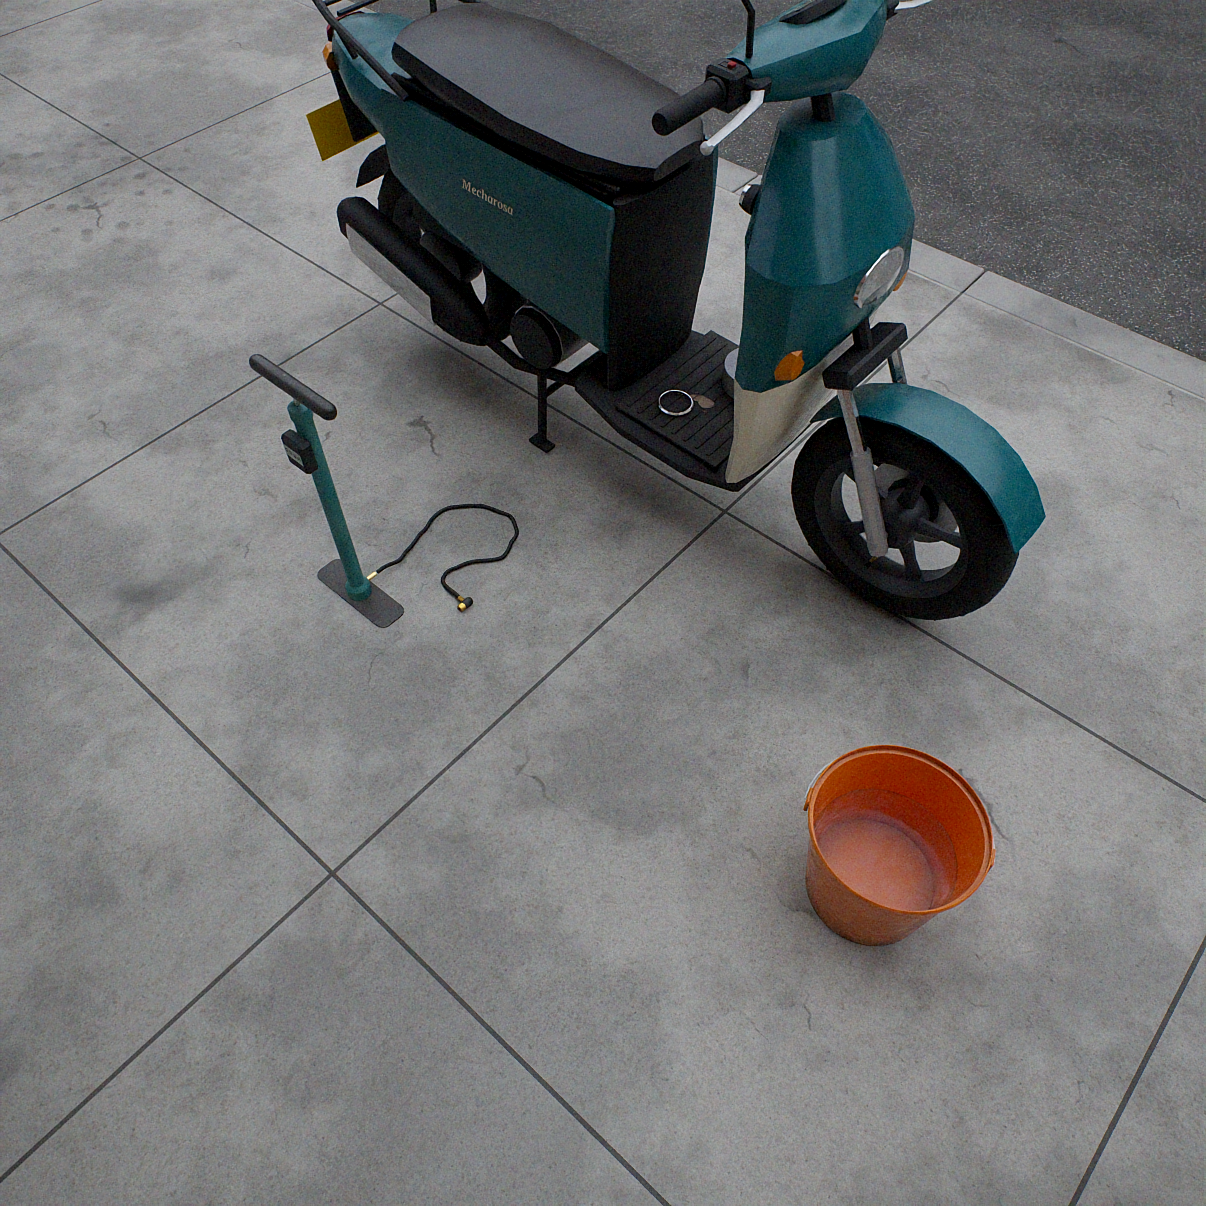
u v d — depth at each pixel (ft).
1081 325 8.677
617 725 6.243
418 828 5.827
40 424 7.996
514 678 6.466
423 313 7.363
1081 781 5.981
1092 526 7.238
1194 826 5.799
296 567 7.057
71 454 7.781
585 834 5.796
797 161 4.784
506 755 6.119
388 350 8.539
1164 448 7.730
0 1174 4.754
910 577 6.474
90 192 10.128
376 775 6.041
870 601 6.751
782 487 7.504
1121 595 6.847
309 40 12.235
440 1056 5.060
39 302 8.994
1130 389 8.156
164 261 9.374
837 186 4.850
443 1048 5.084
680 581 6.952
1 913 5.534
